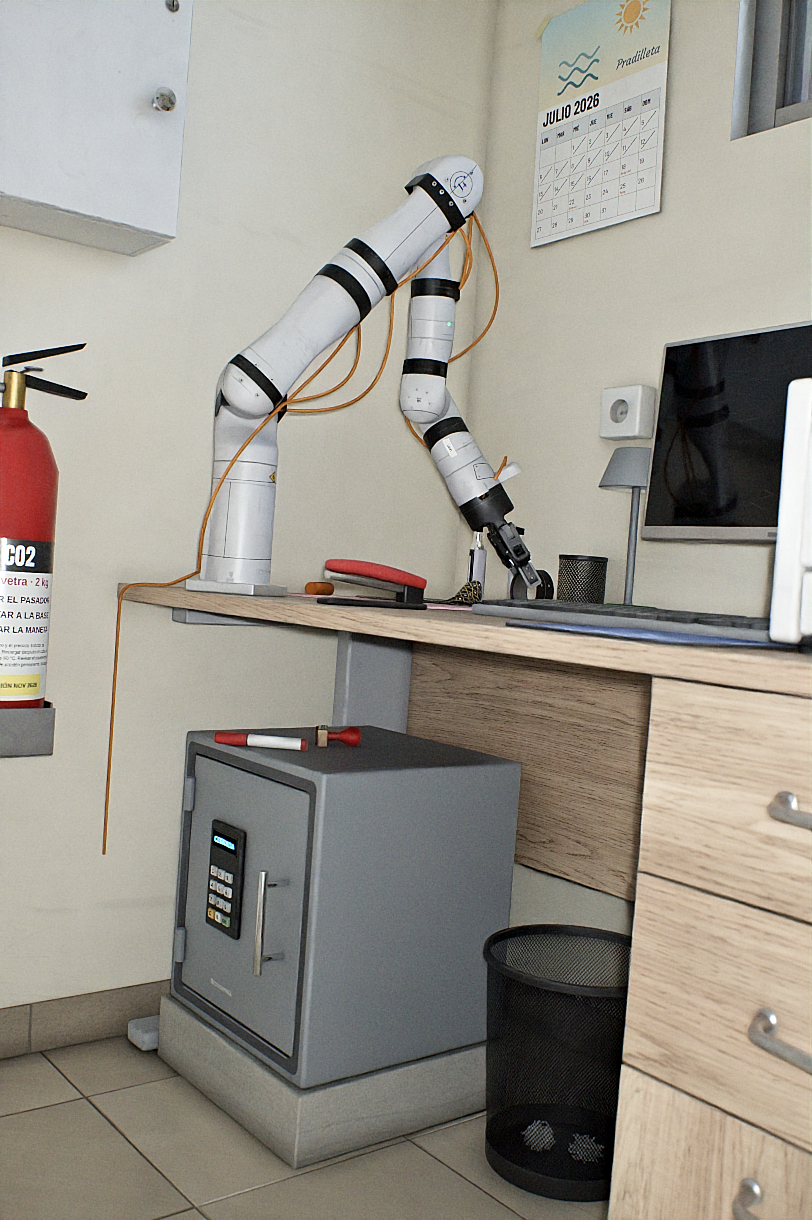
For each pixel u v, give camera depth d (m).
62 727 1.755
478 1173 1.494
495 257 2.179
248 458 1.599
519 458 2.106
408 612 1.348
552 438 2.042
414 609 1.487
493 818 1.661
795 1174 0.852
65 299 1.712
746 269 1.732
